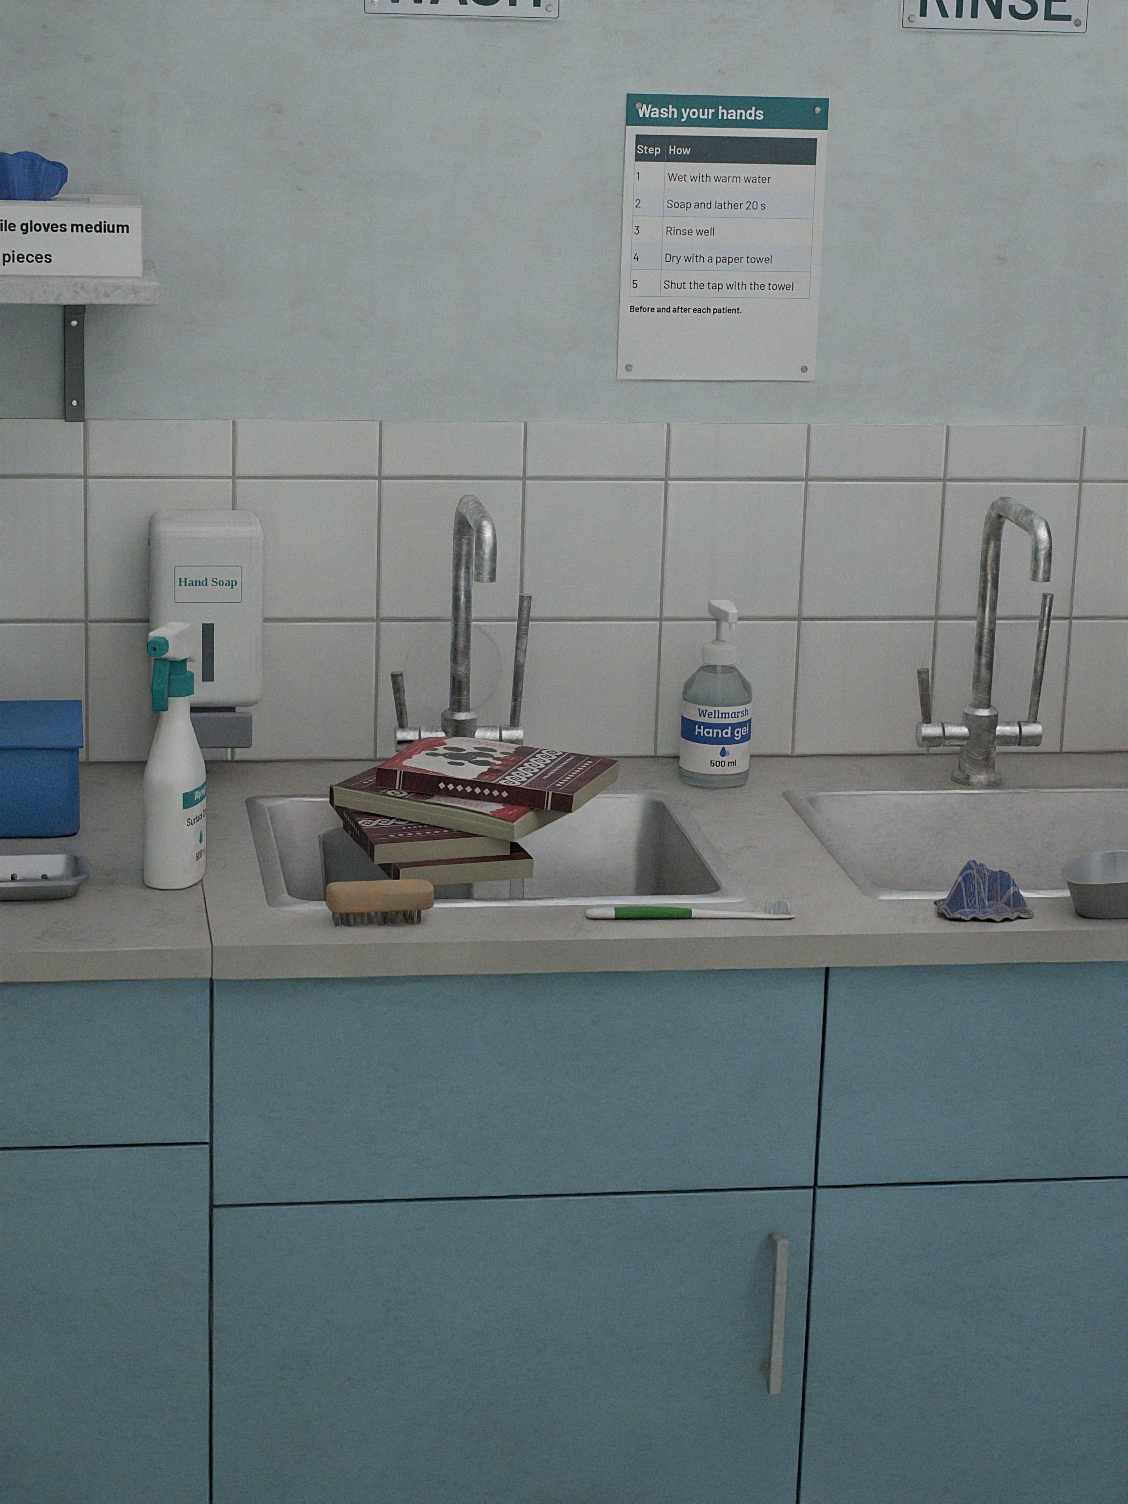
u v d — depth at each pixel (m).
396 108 3.193
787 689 3.408
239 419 3.248
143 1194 2.814
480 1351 2.904
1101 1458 3.033
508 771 3.004
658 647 3.373
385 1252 2.864
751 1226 2.913
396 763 3.018
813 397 3.337
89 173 3.163
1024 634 3.433
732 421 3.330
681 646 3.377
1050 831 3.332
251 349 3.233
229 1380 2.873
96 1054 2.773
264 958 2.753
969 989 2.885
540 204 3.240
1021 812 3.322
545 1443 2.938
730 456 3.331
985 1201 2.943
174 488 3.250
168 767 2.869
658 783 3.305
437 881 2.935
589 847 3.258
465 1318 2.893
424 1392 2.906
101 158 3.161
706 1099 2.873
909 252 3.312
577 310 3.274
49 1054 2.767
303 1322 2.869
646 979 2.834
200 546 3.174
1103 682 3.461
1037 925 2.874
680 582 3.358
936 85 3.271
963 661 3.430
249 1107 2.808
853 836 3.300
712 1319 2.932
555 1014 2.829
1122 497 3.410
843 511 3.366
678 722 3.398
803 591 3.382
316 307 3.232
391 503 3.289
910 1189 2.928
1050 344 3.361
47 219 3.012
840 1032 2.876
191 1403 2.873
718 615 3.254
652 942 2.804
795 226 3.284
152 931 2.777
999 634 3.429
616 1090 2.857
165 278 3.201
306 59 3.167
